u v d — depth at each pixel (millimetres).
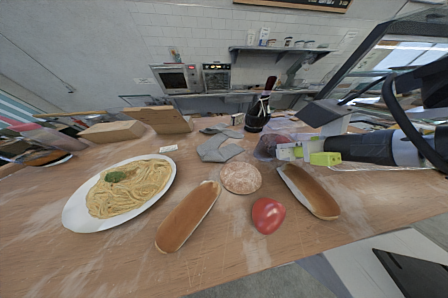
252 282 530
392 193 203
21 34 1048
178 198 201
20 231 160
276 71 1800
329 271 259
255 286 520
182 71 1194
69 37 1115
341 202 190
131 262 132
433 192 204
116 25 1102
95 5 983
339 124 123
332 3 1227
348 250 190
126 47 1251
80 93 1578
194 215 147
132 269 127
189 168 267
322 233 153
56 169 271
